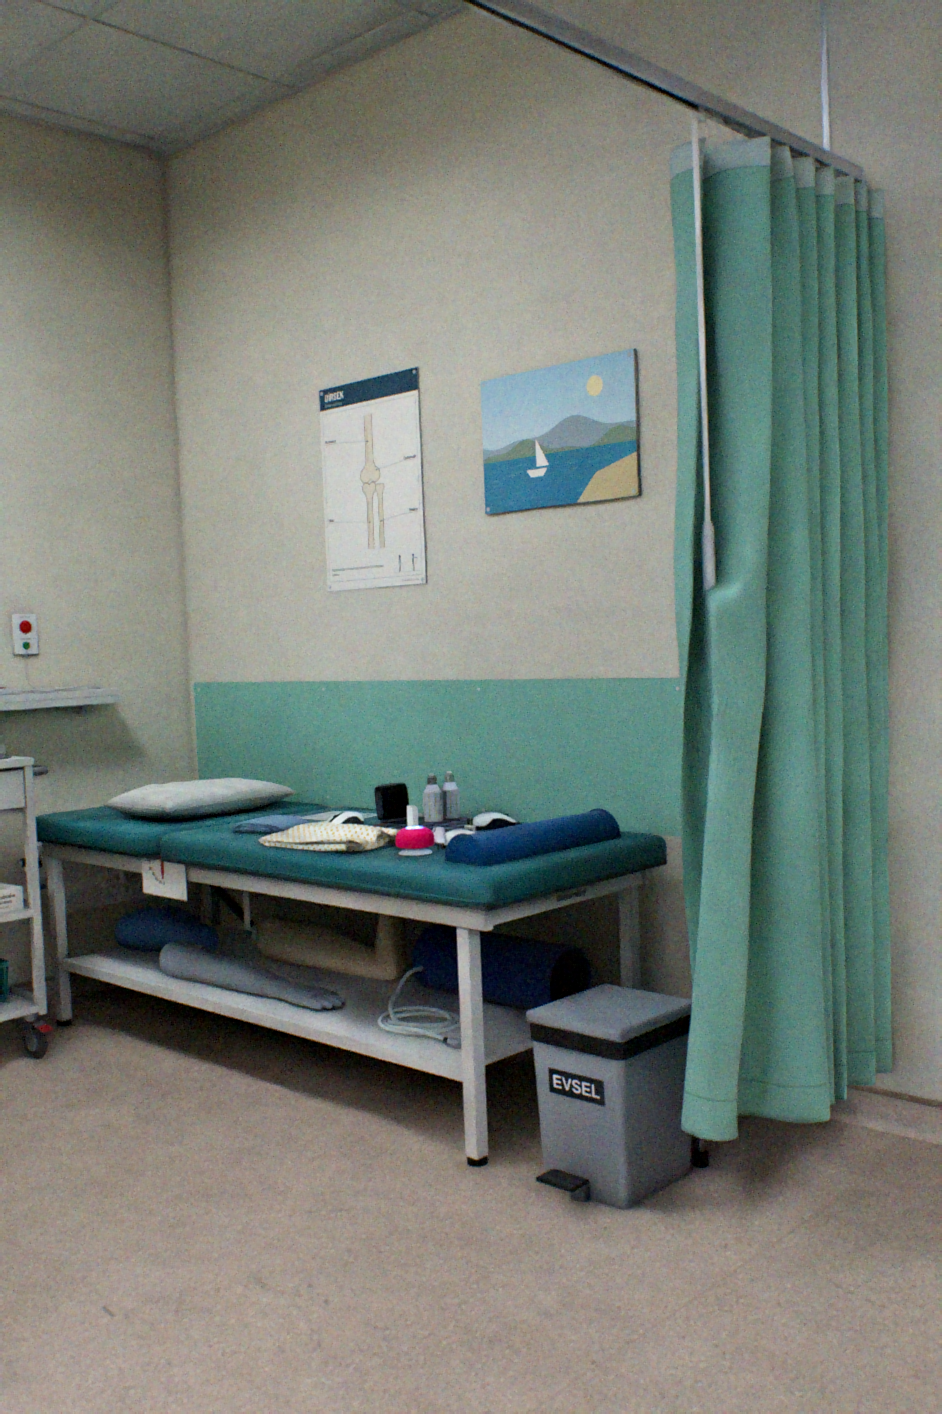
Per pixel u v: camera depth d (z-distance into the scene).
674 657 3.152
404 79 3.635
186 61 3.712
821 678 2.474
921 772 2.748
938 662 2.707
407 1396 1.906
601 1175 2.527
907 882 2.785
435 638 3.697
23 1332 2.124
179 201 4.383
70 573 4.190
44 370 4.116
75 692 4.085
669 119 3.060
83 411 4.217
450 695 3.667
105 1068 3.476
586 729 3.346
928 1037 2.775
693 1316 2.100
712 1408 1.845
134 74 3.781
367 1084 3.276
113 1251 2.406
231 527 4.303
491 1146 2.844
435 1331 2.085
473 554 3.577
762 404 2.302
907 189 2.682
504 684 3.527
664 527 3.147
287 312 4.040
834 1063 2.546
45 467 4.123
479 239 3.486
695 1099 2.306
